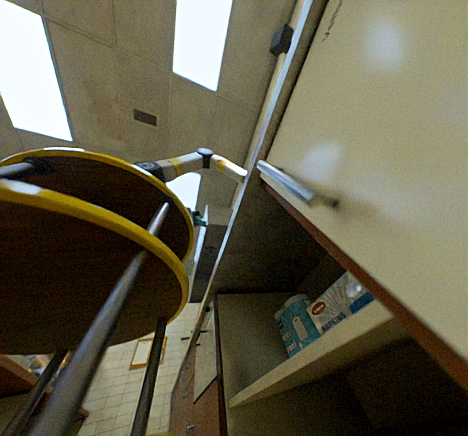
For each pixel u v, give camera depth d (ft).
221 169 2.801
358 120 0.598
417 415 1.434
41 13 4.519
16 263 0.750
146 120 6.809
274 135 1.293
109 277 0.936
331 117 0.730
